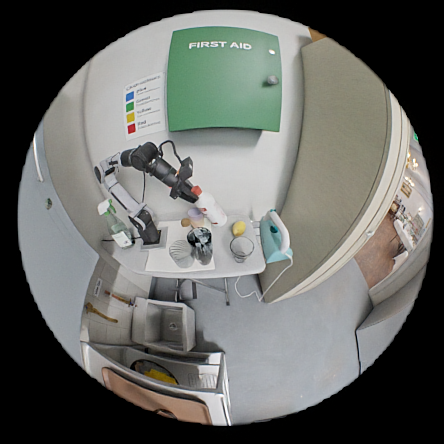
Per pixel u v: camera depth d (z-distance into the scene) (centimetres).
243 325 80.9
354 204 22.8
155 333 58.2
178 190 31.5
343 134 19.9
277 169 55.3
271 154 50.0
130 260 42.0
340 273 105.5
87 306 18.8
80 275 15.0
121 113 26.1
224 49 9.9
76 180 26.7
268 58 11.7
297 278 54.1
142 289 82.0
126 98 21.8
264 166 54.0
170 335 66.2
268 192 64.2
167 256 46.0
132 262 41.4
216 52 10.8
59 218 10.1
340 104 14.1
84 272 17.1
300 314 80.8
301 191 51.7
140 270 39.3
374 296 47.9
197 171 53.1
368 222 24.8
